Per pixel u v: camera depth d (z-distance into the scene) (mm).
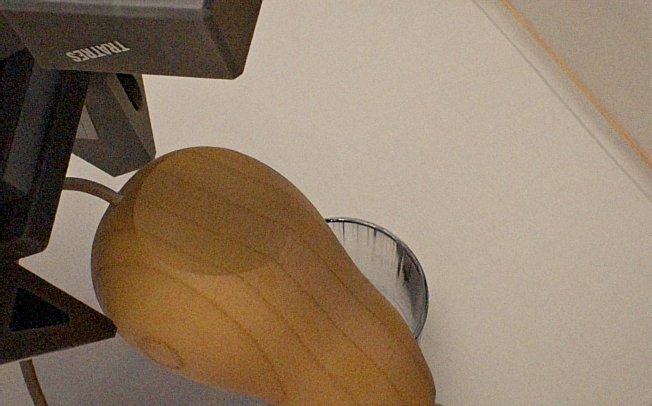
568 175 653
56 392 614
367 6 694
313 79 677
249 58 683
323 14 693
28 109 386
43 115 389
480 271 634
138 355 620
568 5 86
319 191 652
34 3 292
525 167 655
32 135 385
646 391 610
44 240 377
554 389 611
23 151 381
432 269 635
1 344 392
